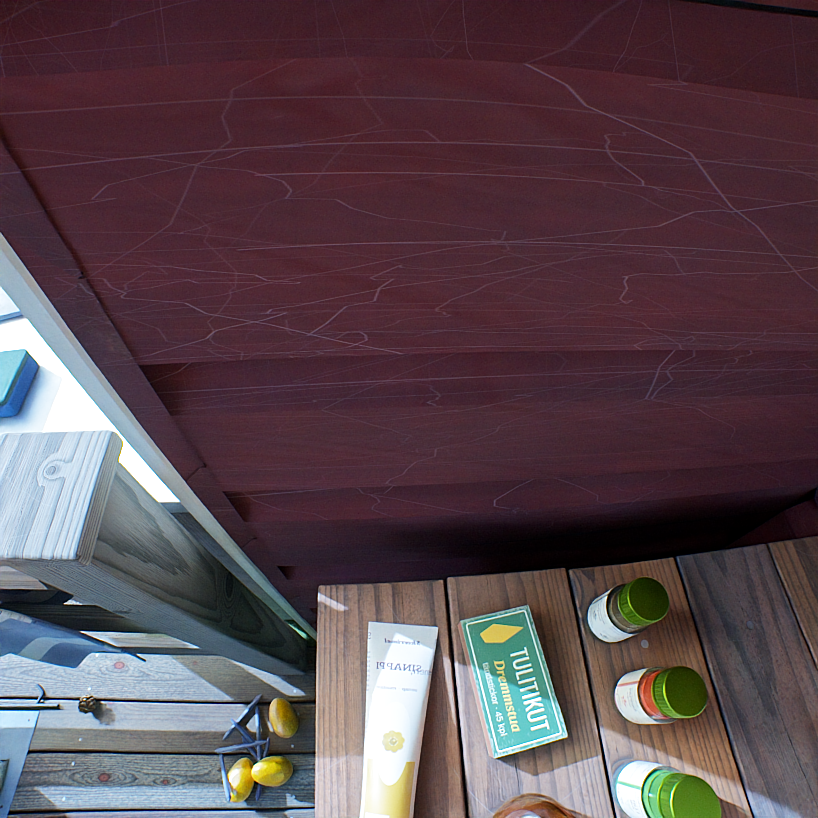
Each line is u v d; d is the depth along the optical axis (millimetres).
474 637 388
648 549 676
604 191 189
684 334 269
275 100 151
